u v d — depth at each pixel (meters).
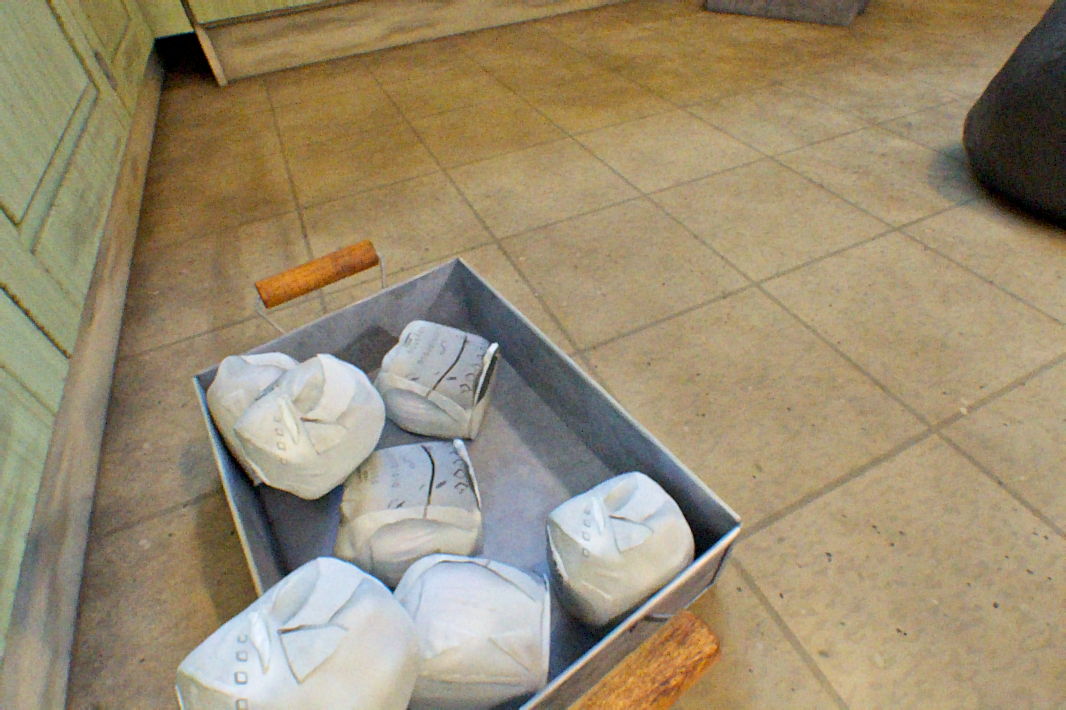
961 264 0.619
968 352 0.522
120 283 0.669
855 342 0.541
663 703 0.233
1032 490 0.417
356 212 0.783
